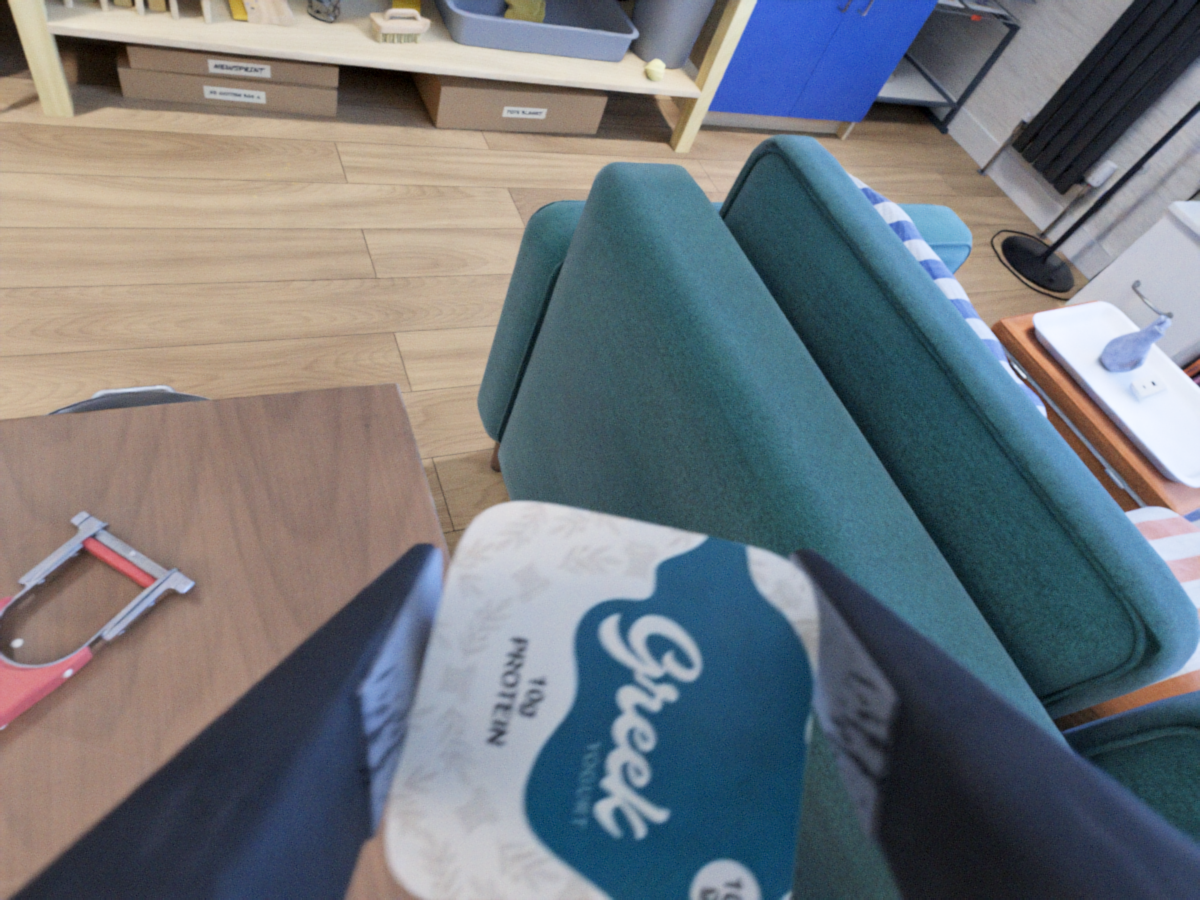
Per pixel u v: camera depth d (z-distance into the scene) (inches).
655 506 30.25
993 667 21.53
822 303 29.20
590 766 4.53
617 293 30.89
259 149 68.03
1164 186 95.32
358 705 3.65
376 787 3.89
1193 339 81.37
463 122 79.03
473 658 4.70
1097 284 89.10
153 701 13.28
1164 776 21.12
